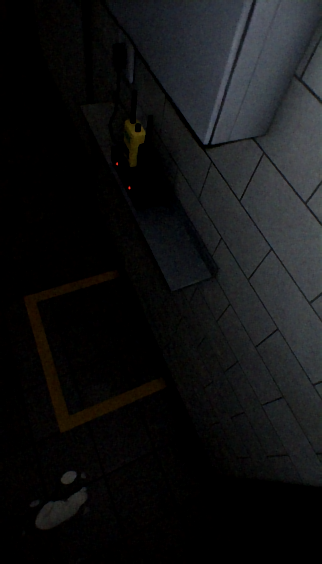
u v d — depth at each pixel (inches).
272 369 23.75
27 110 82.26
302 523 35.60
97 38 36.69
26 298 57.68
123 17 20.26
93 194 63.46
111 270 62.89
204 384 37.96
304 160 15.72
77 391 51.32
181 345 41.54
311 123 14.77
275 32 12.61
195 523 45.08
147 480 46.77
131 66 29.87
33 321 55.82
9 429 47.49
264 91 14.89
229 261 24.81
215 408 36.95
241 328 26.15
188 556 43.22
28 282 59.25
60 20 49.54
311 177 15.64
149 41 18.17
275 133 16.89
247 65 13.35
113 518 44.09
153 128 30.20
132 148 28.87
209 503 46.46
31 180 71.17
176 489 46.73
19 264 60.78
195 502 46.28
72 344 54.84
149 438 49.47
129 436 49.23
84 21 38.43
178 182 28.77
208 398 38.11
